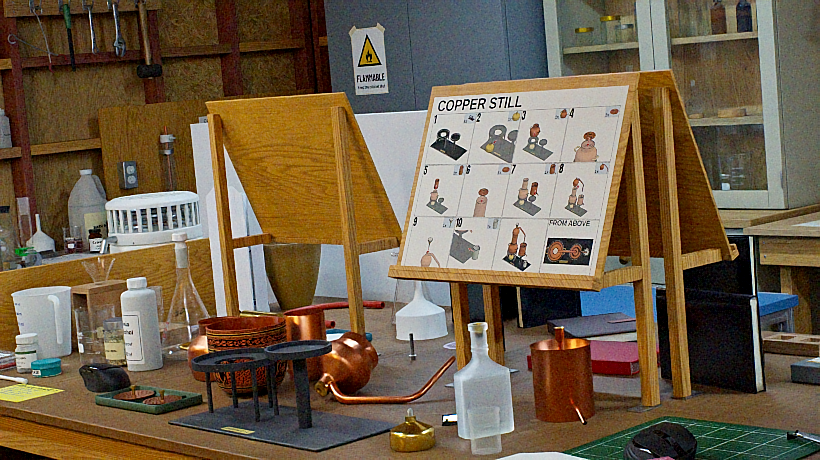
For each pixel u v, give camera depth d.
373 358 2.706
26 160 5.849
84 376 2.972
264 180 3.292
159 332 3.282
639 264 2.392
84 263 3.554
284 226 3.330
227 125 3.281
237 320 2.852
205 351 2.918
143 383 2.972
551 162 2.437
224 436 2.472
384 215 3.073
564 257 2.368
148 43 6.109
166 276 3.700
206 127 4.371
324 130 3.064
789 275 4.543
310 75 6.736
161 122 6.223
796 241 4.465
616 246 2.676
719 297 2.487
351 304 3.017
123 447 2.605
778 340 2.743
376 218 3.096
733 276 2.698
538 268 2.400
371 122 3.894
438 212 2.594
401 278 2.612
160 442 2.500
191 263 3.746
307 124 3.091
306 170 3.172
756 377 2.451
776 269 4.707
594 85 2.414
